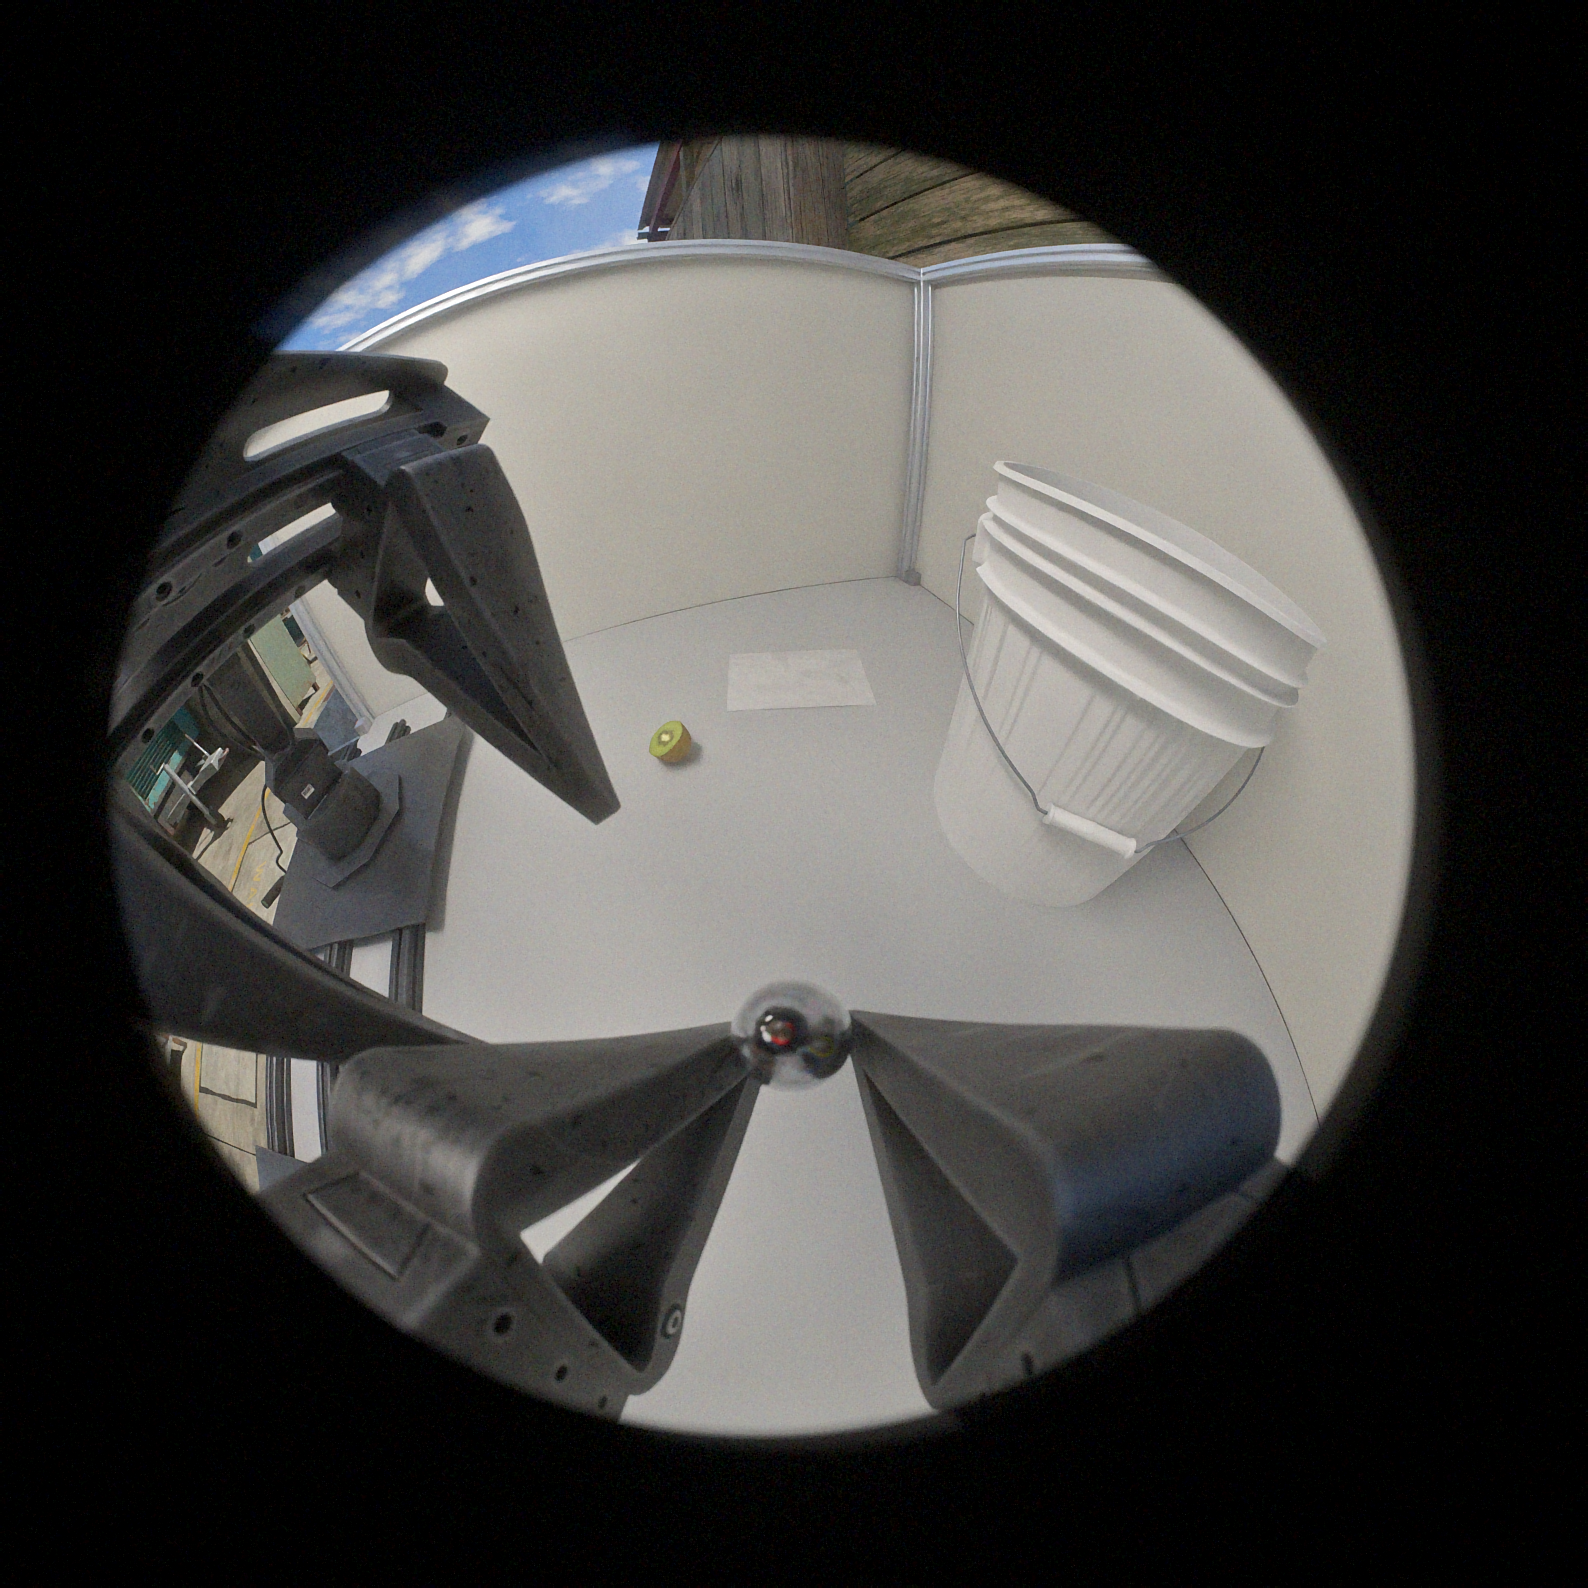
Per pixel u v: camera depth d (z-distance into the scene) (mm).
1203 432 172
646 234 1213
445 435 55
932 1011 322
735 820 467
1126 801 234
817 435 600
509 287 234
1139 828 247
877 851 432
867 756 519
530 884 423
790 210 365
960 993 329
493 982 348
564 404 438
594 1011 336
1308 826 196
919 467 665
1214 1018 243
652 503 624
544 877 428
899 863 421
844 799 478
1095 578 171
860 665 644
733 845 447
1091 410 293
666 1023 330
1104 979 311
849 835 447
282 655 2058
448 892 415
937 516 704
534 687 64
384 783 479
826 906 397
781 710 582
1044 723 256
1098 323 188
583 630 763
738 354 452
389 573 57
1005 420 434
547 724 68
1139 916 345
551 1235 190
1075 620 197
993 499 260
